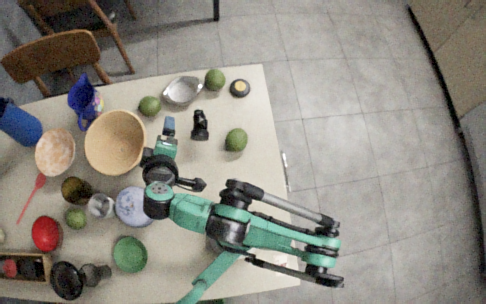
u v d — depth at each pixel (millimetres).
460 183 1680
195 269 806
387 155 1704
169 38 1849
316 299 1474
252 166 890
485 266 1525
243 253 606
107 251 804
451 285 1494
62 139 864
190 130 911
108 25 1367
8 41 1142
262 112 936
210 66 1802
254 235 576
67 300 691
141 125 812
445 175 1689
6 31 1111
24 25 1286
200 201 407
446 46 1666
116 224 827
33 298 740
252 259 603
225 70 969
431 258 1543
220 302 1448
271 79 1795
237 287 798
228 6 1939
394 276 1513
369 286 1497
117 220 830
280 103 1756
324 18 1953
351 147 1706
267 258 823
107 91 935
